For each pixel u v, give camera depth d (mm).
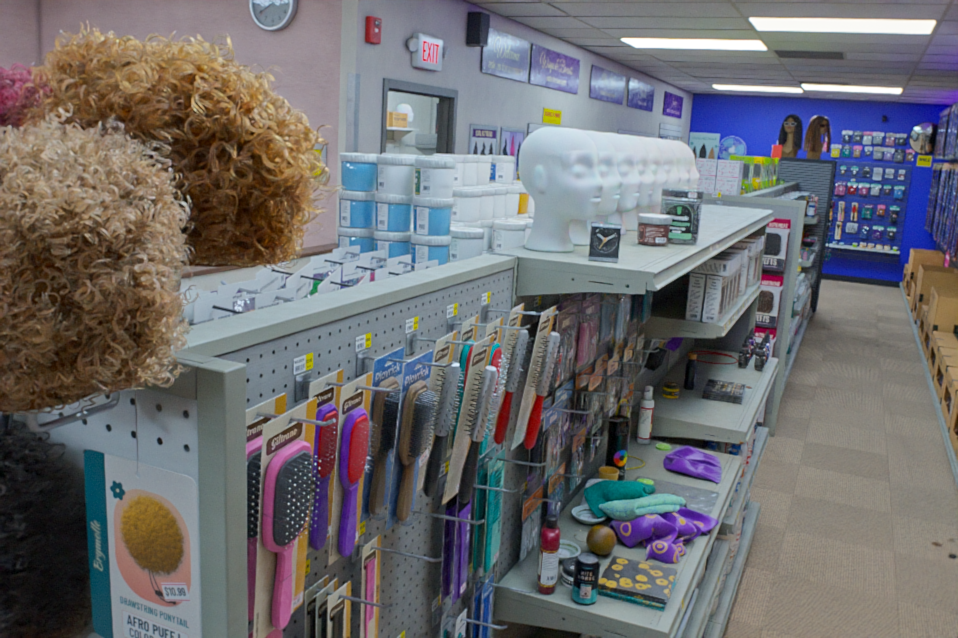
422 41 5253
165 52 605
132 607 617
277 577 1014
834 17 5490
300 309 1156
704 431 2949
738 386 3334
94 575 629
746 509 3989
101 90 577
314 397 1114
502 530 1975
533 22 6671
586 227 2092
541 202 1902
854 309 10592
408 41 5146
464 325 1518
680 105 12617
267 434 937
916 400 6628
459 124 5989
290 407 1132
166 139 571
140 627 617
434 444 1431
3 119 668
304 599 1225
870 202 12645
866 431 5792
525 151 1892
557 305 1995
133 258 482
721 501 2525
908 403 6532
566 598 1935
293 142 640
